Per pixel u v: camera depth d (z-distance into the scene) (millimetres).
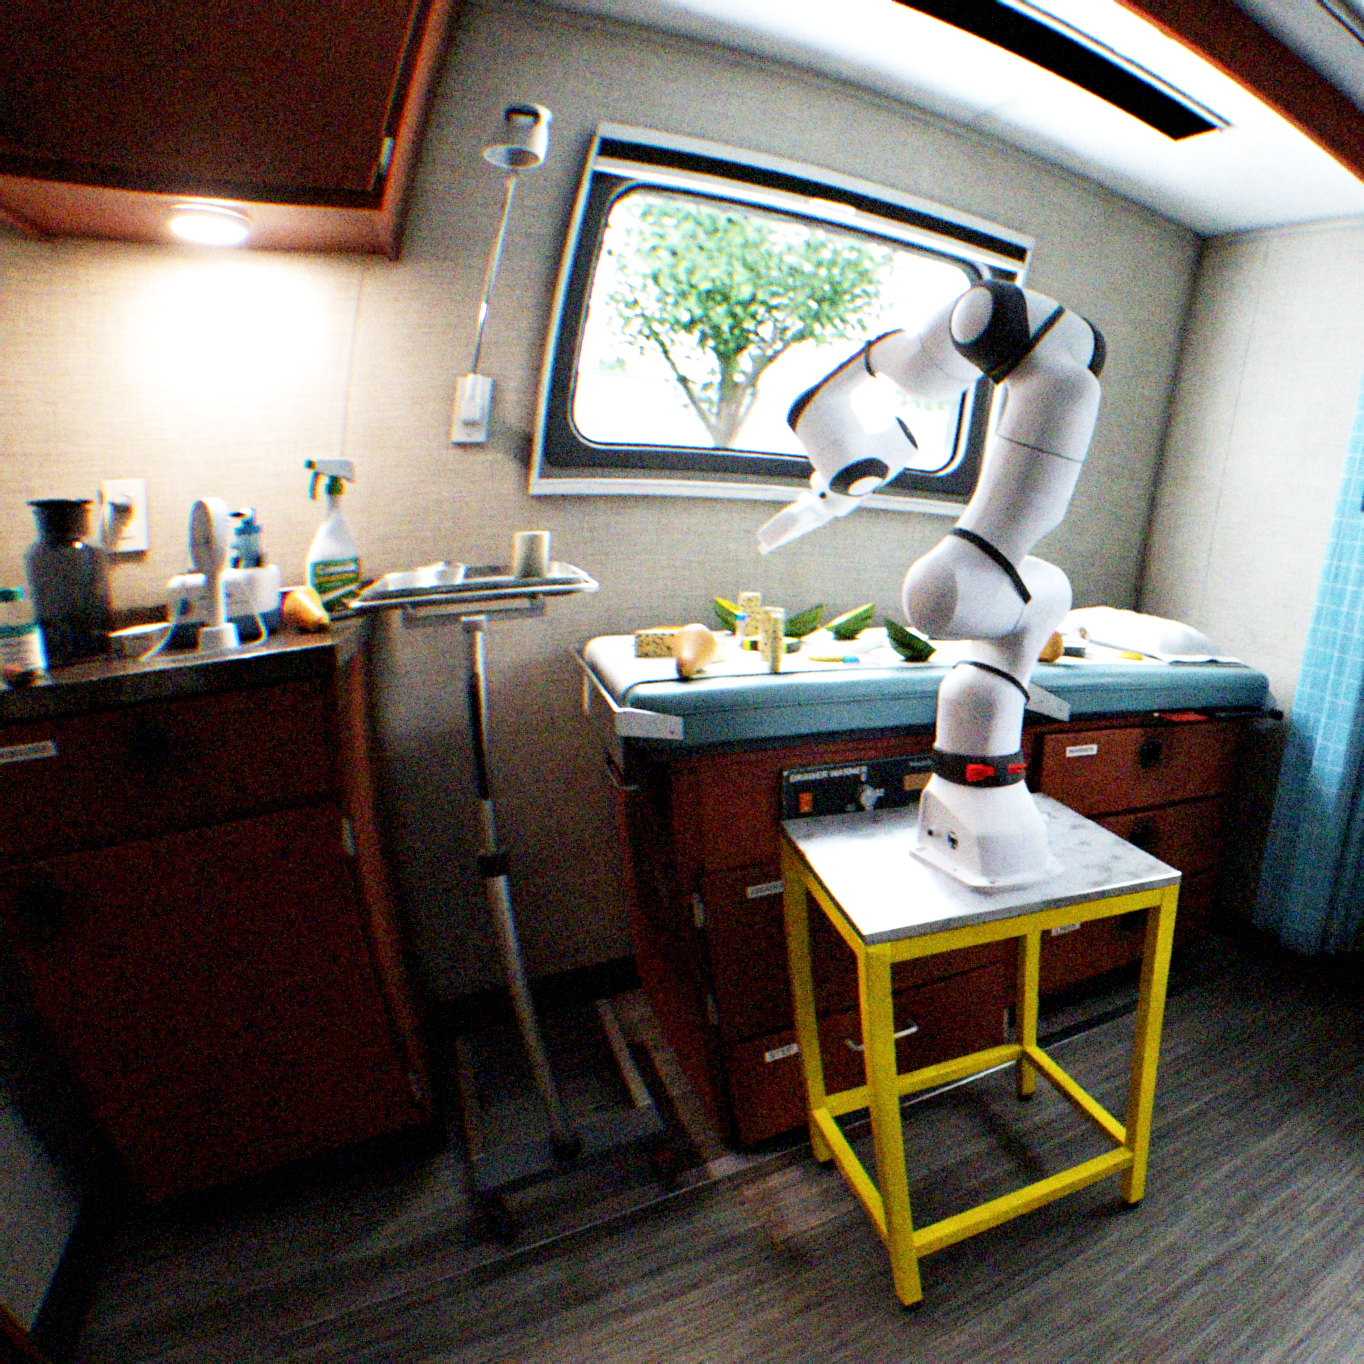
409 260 597
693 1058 1166
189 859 428
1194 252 1975
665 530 1238
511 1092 1064
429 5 316
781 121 1008
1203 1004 1995
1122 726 1612
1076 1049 1705
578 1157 892
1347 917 2008
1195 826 1890
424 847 999
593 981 1380
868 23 862
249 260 369
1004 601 888
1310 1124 1623
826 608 1599
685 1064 1241
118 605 376
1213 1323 1108
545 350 884
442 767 998
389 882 863
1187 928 2000
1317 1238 1320
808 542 1505
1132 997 1958
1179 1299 1139
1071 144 1425
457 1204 807
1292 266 1840
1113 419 2025
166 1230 411
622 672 917
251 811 511
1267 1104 1661
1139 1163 1265
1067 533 2063
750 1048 1128
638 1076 1091
